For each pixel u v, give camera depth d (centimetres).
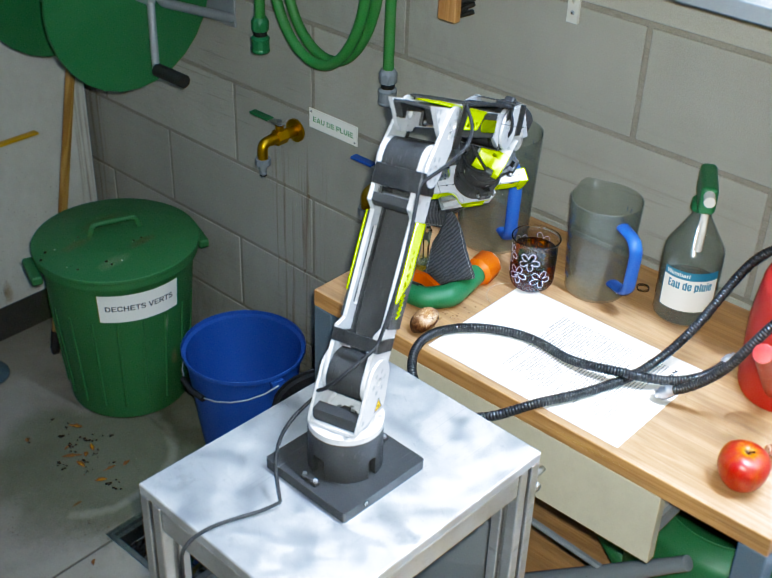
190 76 266.3
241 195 270.7
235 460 145.5
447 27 207.4
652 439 156.8
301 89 241.4
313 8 229.4
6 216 291.7
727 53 172.0
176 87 271.7
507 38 199.1
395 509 139.0
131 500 257.2
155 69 230.5
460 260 179.4
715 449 155.5
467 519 141.4
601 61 187.8
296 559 131.7
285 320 272.8
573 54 191.0
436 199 173.6
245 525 136.0
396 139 135.9
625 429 158.3
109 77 232.0
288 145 251.5
